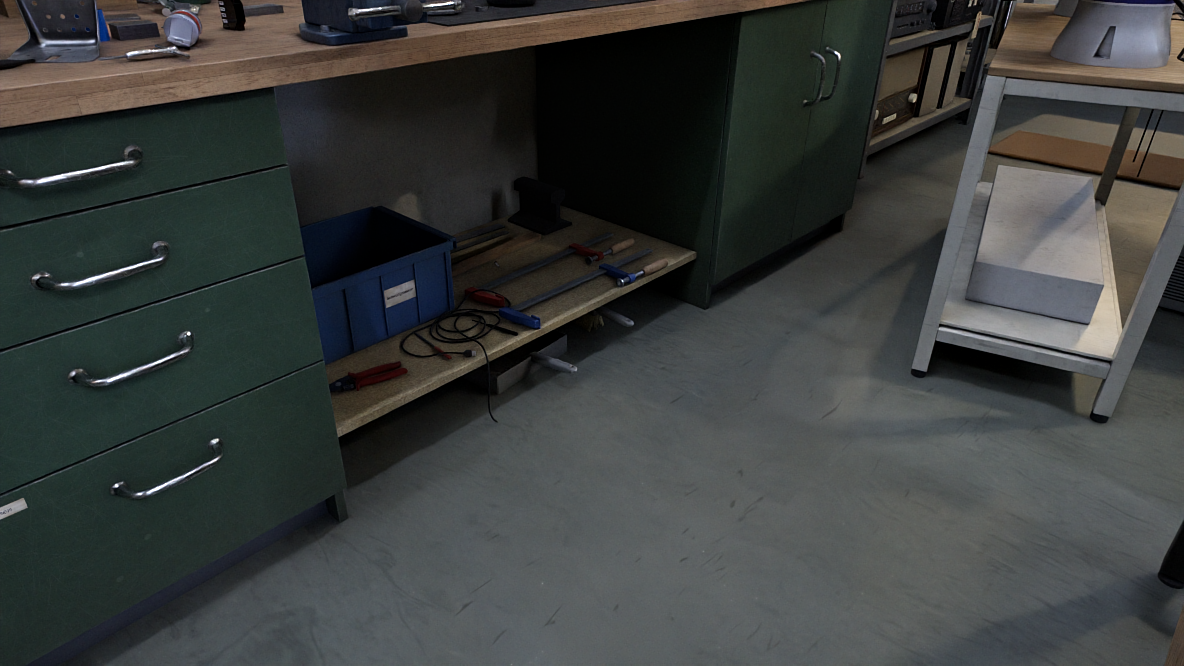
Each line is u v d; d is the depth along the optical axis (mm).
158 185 947
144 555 1100
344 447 1567
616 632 1186
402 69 1910
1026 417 1697
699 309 2112
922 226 2672
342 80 1803
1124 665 1155
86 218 902
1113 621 1224
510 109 2212
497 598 1239
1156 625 1220
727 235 2021
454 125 2085
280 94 1706
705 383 1793
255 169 1028
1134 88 1406
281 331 1139
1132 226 2697
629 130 2065
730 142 1878
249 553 1306
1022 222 2025
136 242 950
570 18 1321
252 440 1166
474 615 1210
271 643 1161
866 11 2172
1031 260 1813
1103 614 1236
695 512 1418
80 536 1024
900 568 1310
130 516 1065
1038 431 1654
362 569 1288
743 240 2095
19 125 827
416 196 2071
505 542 1345
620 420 1661
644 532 1372
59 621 1043
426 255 1622
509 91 2187
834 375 1832
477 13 1309
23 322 891
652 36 1910
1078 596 1266
